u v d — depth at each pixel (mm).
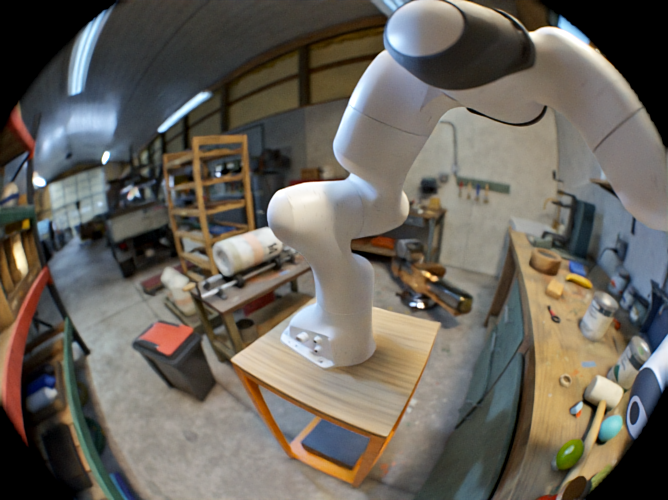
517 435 269
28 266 614
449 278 2605
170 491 477
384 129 222
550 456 134
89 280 2759
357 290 418
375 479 714
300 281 2670
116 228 2321
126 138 6474
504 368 635
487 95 112
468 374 1290
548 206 1839
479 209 2410
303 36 2346
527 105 113
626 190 51
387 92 187
